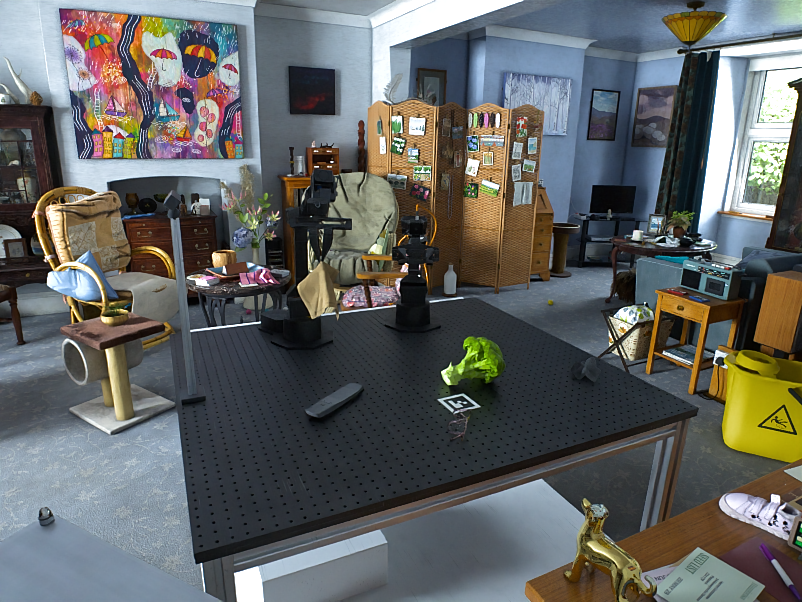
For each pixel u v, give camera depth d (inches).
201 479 40.41
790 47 205.61
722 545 37.99
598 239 249.49
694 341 139.95
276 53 182.20
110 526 78.54
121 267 150.75
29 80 153.53
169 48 156.25
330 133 198.10
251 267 138.37
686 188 235.93
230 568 35.02
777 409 96.46
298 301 67.39
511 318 79.46
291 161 186.31
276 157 191.65
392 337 70.75
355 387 54.67
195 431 47.02
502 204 195.99
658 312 131.30
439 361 63.37
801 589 34.02
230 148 171.48
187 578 69.65
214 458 43.20
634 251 179.26
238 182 176.89
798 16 169.11
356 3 172.56
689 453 101.00
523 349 67.61
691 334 140.52
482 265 206.25
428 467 42.67
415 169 189.38
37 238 156.57
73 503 83.19
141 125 158.40
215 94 165.22
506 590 57.83
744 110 239.14
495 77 208.74
